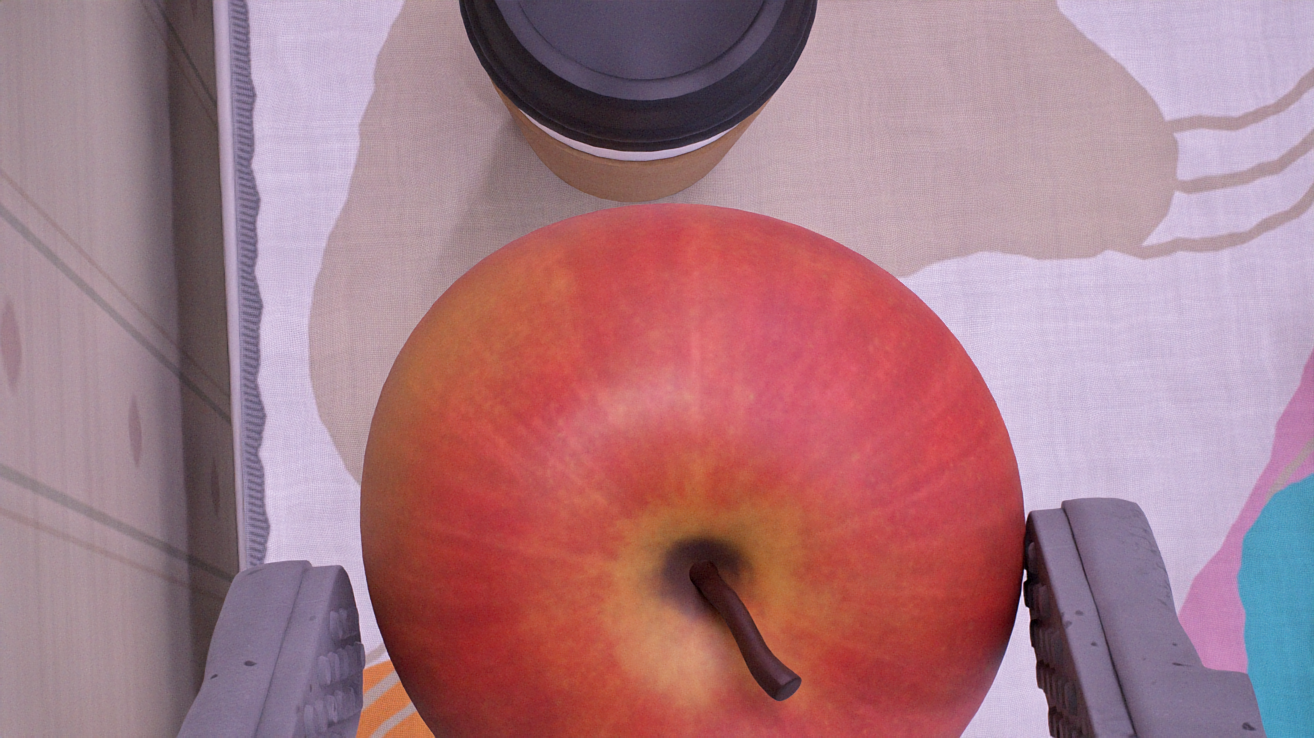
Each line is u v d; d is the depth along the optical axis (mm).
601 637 217
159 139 552
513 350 219
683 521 217
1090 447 525
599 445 214
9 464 379
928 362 223
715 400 214
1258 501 524
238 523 518
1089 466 524
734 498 216
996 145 534
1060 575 219
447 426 219
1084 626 210
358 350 523
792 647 218
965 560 221
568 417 215
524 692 219
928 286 529
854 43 537
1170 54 539
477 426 217
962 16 539
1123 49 539
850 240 530
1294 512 524
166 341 542
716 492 216
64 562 416
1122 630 208
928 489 218
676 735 219
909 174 533
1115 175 534
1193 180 535
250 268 525
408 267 526
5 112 393
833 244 232
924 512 218
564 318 219
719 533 218
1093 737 196
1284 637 520
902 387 220
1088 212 533
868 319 222
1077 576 219
